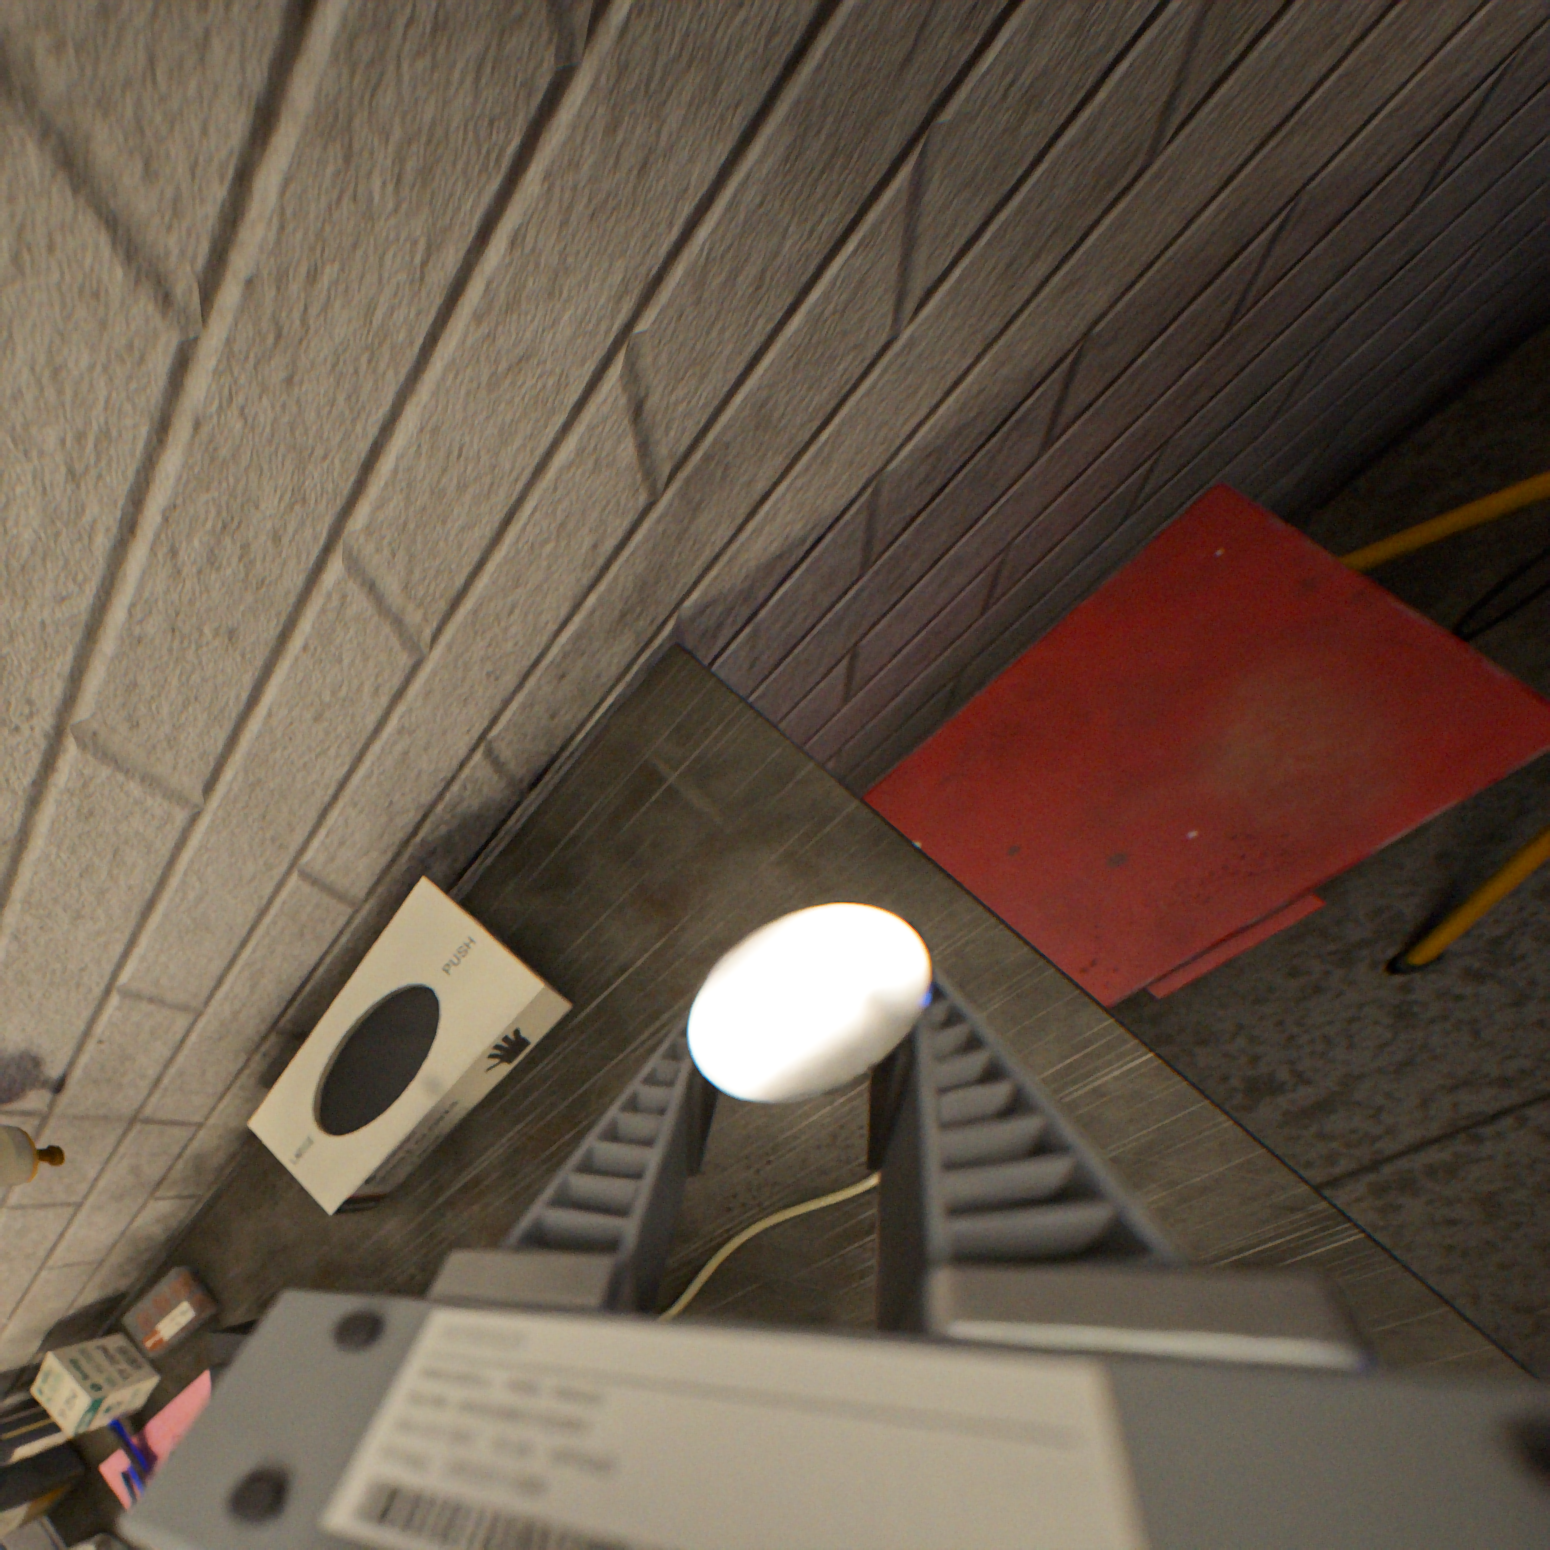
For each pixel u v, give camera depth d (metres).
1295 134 0.314
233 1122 0.590
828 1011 0.099
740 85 0.202
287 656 0.275
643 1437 0.055
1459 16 0.307
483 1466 0.058
